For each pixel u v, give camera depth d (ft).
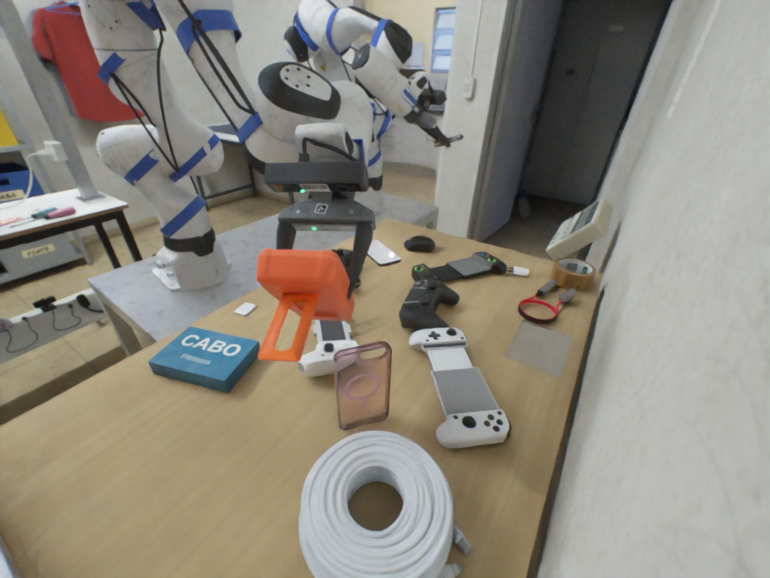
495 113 7.940
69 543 1.245
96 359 5.846
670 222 1.322
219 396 1.808
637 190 3.367
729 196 0.801
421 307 2.244
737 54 1.301
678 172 1.564
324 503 1.200
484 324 2.362
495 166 8.786
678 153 1.772
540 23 7.831
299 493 1.405
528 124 9.633
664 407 0.701
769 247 0.540
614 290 2.174
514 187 10.689
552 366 2.037
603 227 3.430
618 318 1.637
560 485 1.458
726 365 0.530
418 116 3.128
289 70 1.496
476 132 7.897
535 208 12.702
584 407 1.614
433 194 13.899
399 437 1.424
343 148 1.418
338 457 1.343
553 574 1.034
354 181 1.303
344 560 1.065
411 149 15.584
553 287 2.720
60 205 4.625
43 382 5.407
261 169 1.810
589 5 10.551
